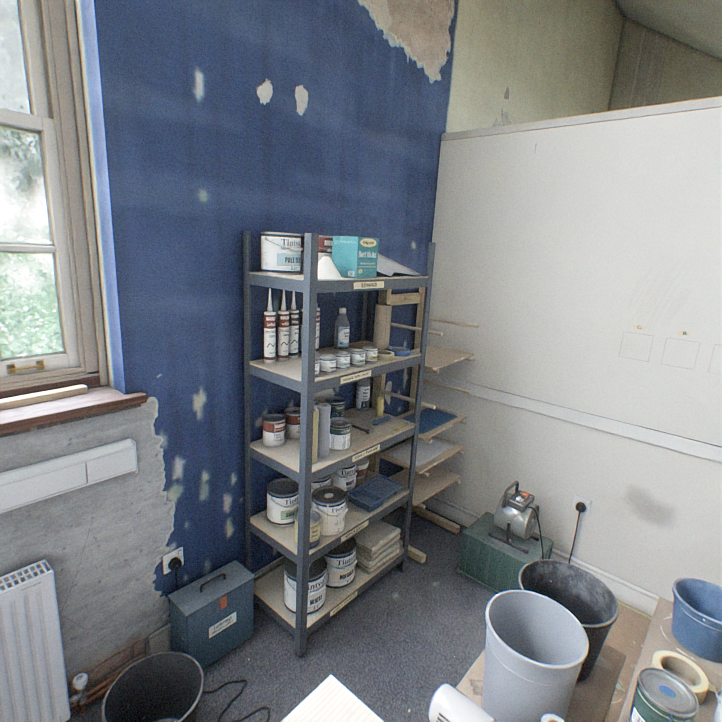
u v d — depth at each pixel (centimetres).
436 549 279.0
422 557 264.6
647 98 466.2
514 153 248.5
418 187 268.3
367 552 237.6
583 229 231.9
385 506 231.0
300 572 191.7
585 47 411.0
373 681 192.7
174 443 182.1
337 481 238.4
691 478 217.7
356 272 179.6
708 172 196.9
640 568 238.4
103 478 158.8
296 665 198.0
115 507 169.3
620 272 224.0
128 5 140.7
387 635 215.6
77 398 156.8
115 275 153.6
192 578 202.2
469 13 271.6
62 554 158.5
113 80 141.6
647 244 215.0
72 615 165.5
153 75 149.8
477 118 301.2
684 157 201.5
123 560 175.9
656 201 210.3
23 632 143.7
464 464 299.0
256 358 204.2
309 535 189.4
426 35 246.7
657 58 456.4
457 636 217.3
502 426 277.2
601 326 233.1
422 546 281.1
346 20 204.3
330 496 208.2
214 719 174.3
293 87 190.5
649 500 230.8
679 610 119.9
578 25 390.2
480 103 300.2
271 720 175.0
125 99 145.1
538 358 256.6
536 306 253.0
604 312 231.2
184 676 171.0
